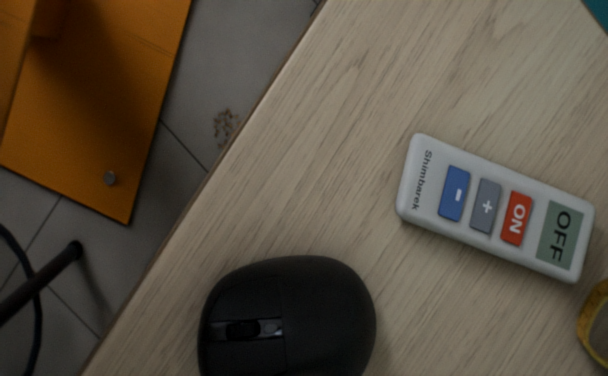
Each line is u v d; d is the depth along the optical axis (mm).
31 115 1211
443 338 565
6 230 1048
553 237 548
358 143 543
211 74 1253
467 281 563
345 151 542
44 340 1259
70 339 1265
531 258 548
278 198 539
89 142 1226
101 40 1214
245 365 497
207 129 1261
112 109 1226
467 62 547
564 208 547
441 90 547
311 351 499
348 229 548
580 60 558
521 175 545
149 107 1233
